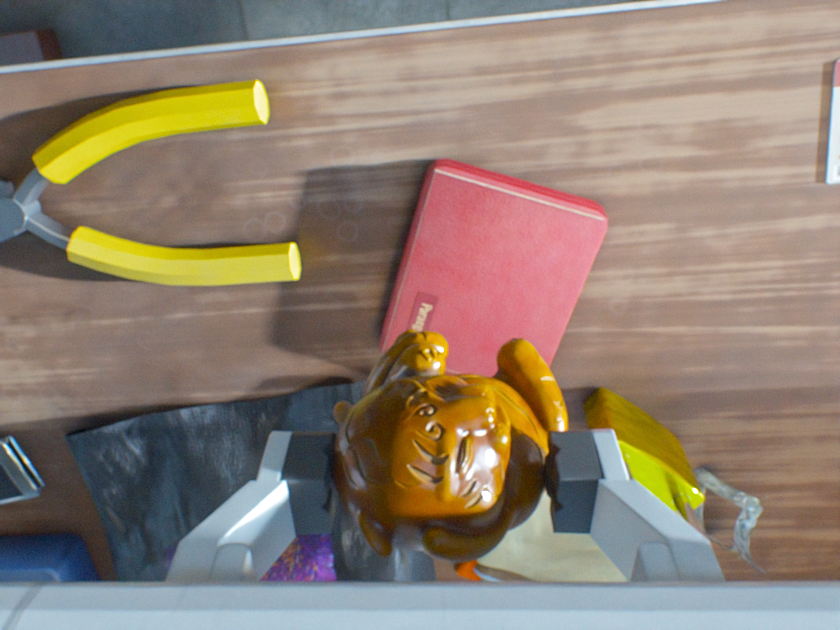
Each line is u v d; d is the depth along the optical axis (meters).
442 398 0.150
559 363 0.402
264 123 0.344
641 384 0.403
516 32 0.327
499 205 0.345
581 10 0.320
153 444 0.441
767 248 0.362
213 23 1.019
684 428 0.414
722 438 0.415
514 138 0.348
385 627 0.109
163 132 0.344
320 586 0.117
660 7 0.318
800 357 0.388
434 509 0.141
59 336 0.421
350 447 0.148
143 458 0.443
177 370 0.425
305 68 0.342
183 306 0.405
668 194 0.354
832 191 0.347
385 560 0.408
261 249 0.371
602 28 0.323
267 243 0.384
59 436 0.455
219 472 0.429
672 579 0.124
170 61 0.346
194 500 0.431
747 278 0.370
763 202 0.352
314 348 0.411
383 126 0.351
